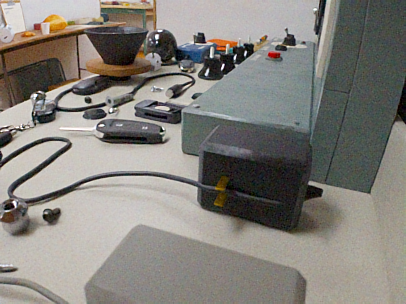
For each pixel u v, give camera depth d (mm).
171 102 449
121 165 282
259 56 573
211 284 103
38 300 148
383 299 160
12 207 197
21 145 305
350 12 207
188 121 290
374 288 169
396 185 200
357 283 173
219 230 210
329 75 231
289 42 737
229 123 276
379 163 247
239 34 1259
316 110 252
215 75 587
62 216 213
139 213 222
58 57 3135
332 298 164
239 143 206
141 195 242
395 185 202
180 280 104
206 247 118
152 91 500
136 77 576
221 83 379
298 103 321
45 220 201
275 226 218
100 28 551
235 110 290
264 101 321
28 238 190
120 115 395
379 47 210
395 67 212
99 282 101
